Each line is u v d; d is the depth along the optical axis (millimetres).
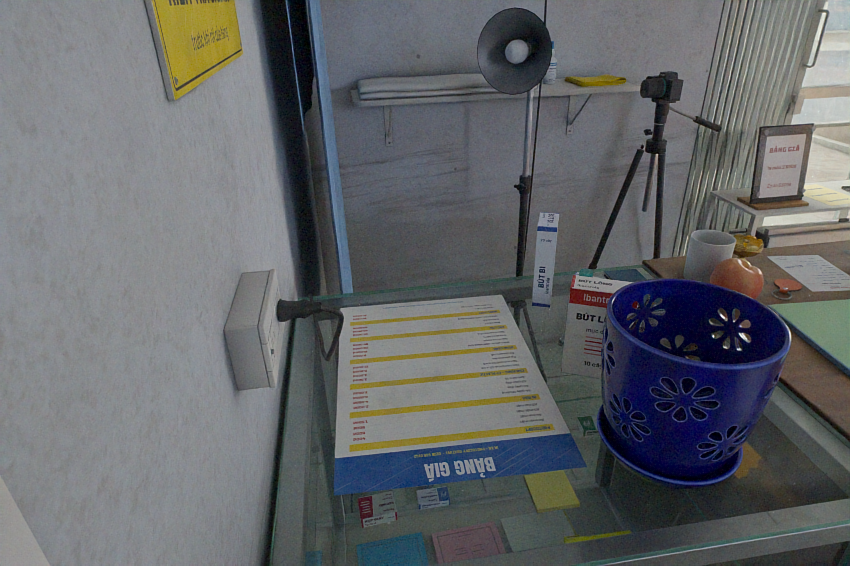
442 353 853
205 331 438
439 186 2016
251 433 568
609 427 645
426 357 845
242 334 499
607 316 594
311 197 1794
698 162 2120
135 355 300
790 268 1070
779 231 1959
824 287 1001
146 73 360
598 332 754
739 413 532
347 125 1865
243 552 489
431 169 1981
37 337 211
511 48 1439
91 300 257
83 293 250
